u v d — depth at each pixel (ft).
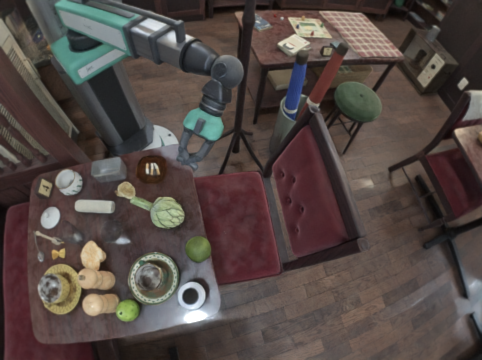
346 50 3.119
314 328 3.693
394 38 8.431
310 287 4.014
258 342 3.548
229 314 3.726
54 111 4.143
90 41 2.156
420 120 6.239
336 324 3.734
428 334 3.612
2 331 2.205
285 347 3.530
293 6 7.683
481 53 4.885
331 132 5.666
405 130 5.969
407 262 4.305
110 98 3.594
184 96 5.834
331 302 3.908
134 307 1.767
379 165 5.340
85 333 1.736
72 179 2.360
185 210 2.351
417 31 6.233
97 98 3.392
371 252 4.370
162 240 2.196
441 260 4.345
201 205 3.180
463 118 3.279
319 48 4.261
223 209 3.180
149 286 1.953
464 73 5.719
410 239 4.539
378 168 5.297
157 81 6.028
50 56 3.407
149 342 3.404
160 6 6.634
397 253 4.385
